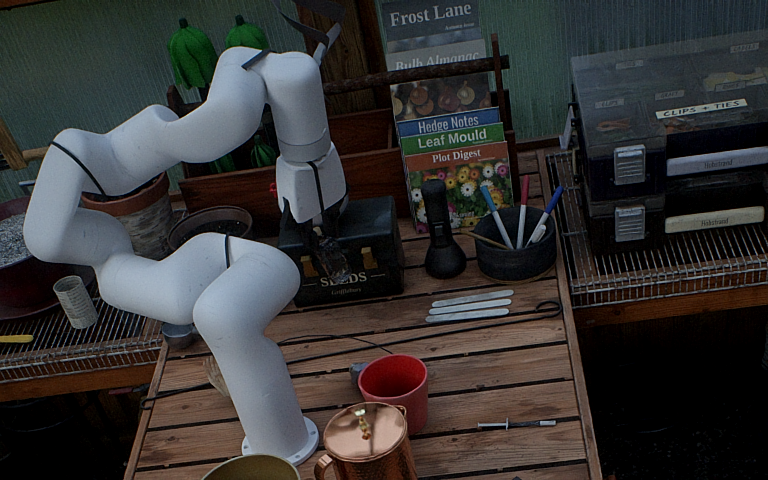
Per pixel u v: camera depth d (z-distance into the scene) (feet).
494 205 6.127
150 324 6.433
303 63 4.446
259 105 4.441
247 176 6.529
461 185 6.421
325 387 5.634
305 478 5.146
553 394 5.294
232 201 6.656
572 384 5.326
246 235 6.328
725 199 5.975
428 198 5.852
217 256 4.885
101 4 6.621
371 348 5.815
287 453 5.203
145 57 6.870
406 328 5.898
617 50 6.351
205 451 5.411
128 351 6.248
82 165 4.665
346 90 6.408
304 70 4.422
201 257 4.848
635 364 8.126
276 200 6.652
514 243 6.284
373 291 6.119
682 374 7.969
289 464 4.469
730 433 8.576
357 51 6.622
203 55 6.353
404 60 6.673
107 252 5.064
